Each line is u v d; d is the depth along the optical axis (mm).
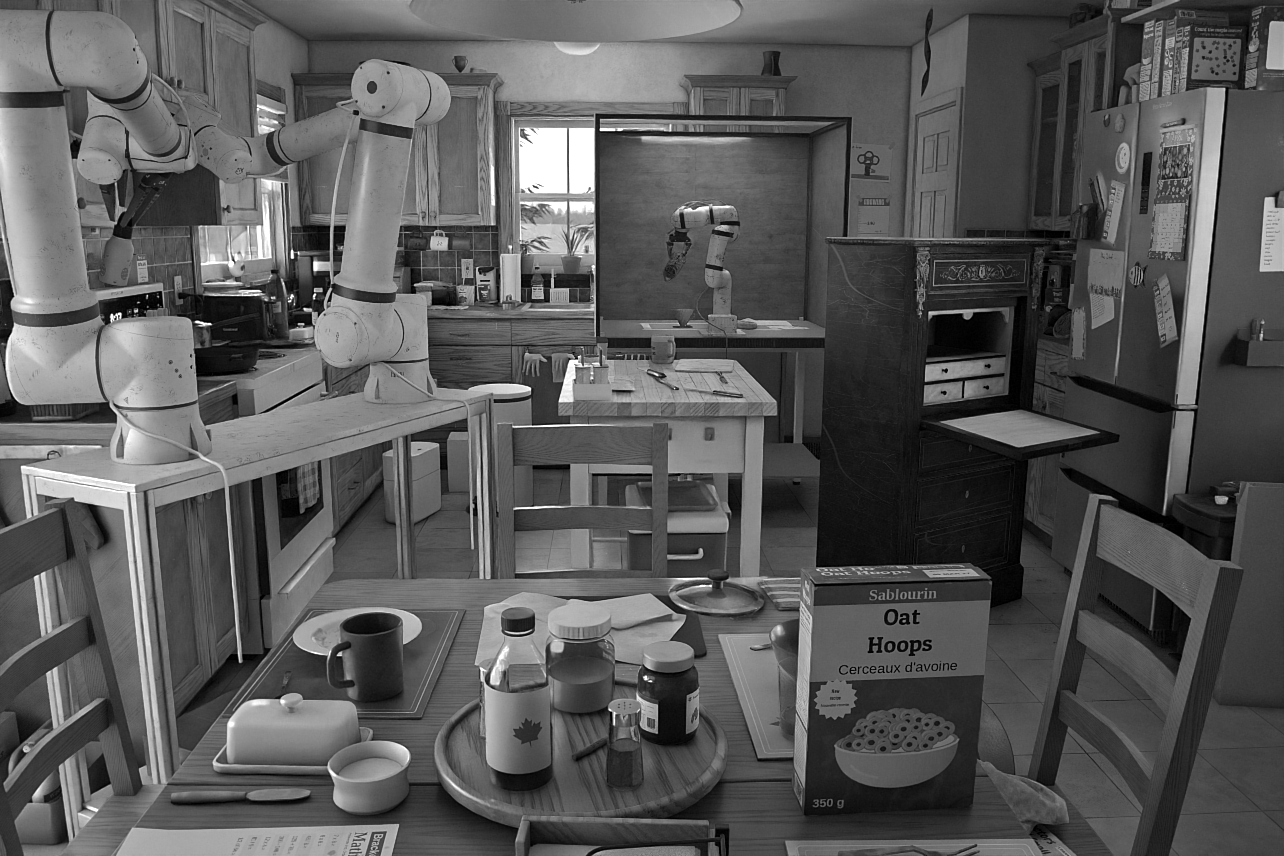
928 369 3440
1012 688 3100
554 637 1251
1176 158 3155
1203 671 1314
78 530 1593
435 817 1092
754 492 2903
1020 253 3536
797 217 5334
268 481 3186
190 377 2088
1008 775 1616
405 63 5729
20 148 1836
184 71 3395
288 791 1126
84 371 1991
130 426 2026
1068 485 3936
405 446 3085
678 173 5264
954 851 1026
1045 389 4336
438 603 1719
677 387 3025
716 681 1430
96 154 2310
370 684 1342
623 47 5949
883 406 3422
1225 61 3247
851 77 6024
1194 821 2381
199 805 1106
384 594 1759
